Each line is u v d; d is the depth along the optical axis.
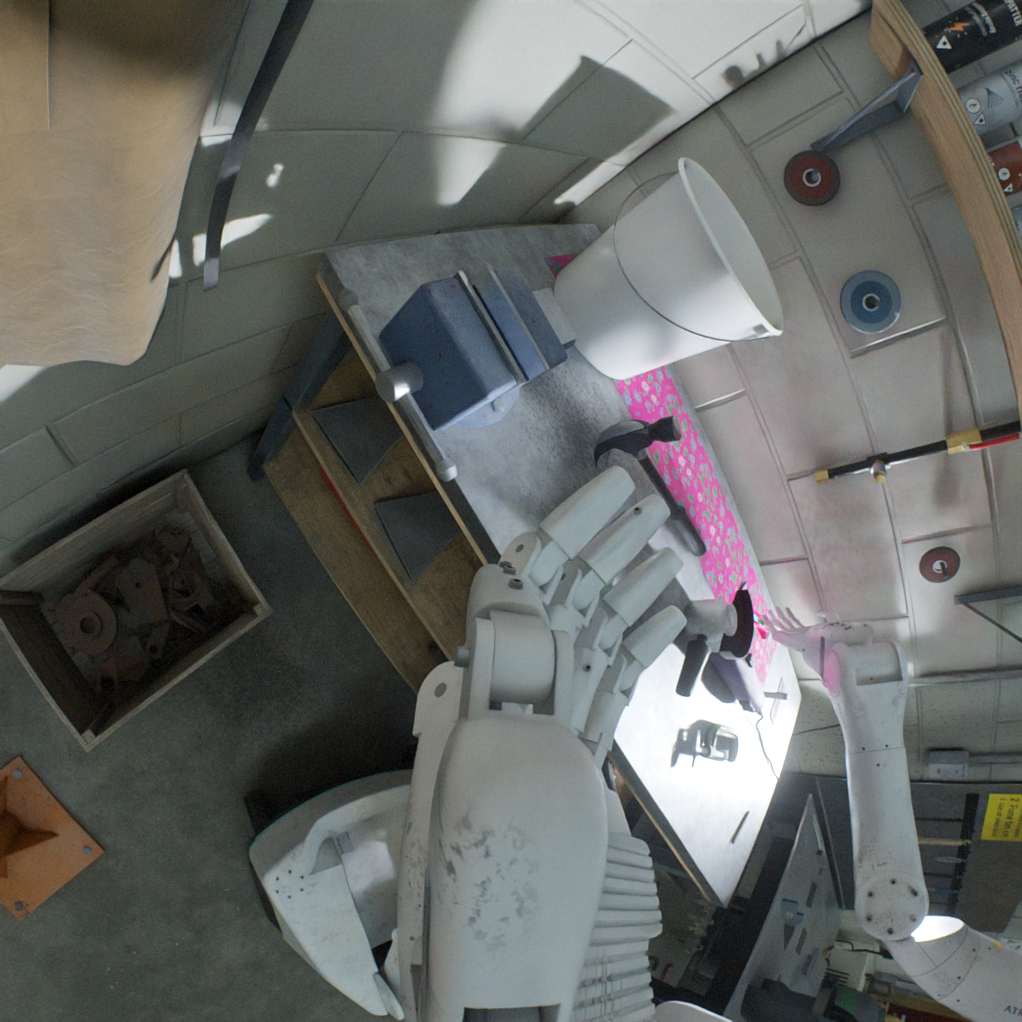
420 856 0.071
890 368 0.612
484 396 0.349
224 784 0.881
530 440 0.552
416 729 0.098
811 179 0.531
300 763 1.019
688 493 0.787
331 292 0.440
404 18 0.222
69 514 0.680
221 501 1.040
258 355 0.687
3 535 0.524
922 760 0.882
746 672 0.700
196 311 0.446
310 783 1.020
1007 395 0.491
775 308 0.584
